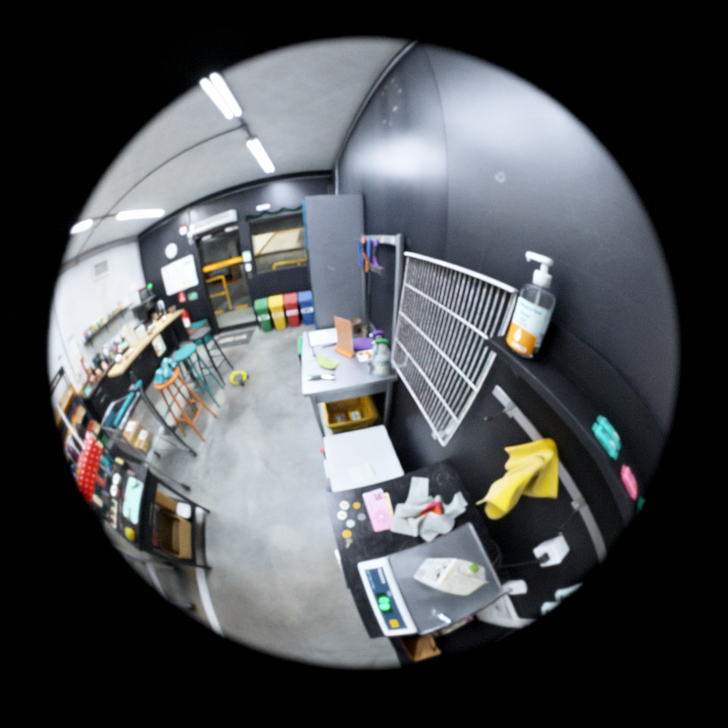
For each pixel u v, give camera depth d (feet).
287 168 6.536
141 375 5.924
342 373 3.897
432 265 2.033
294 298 10.767
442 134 1.021
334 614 1.257
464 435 1.834
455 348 1.833
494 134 0.563
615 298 0.353
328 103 1.966
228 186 6.400
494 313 1.353
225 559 1.897
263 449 4.958
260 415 6.044
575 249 0.531
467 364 1.802
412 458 3.596
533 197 0.647
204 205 6.551
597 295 0.475
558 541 0.388
